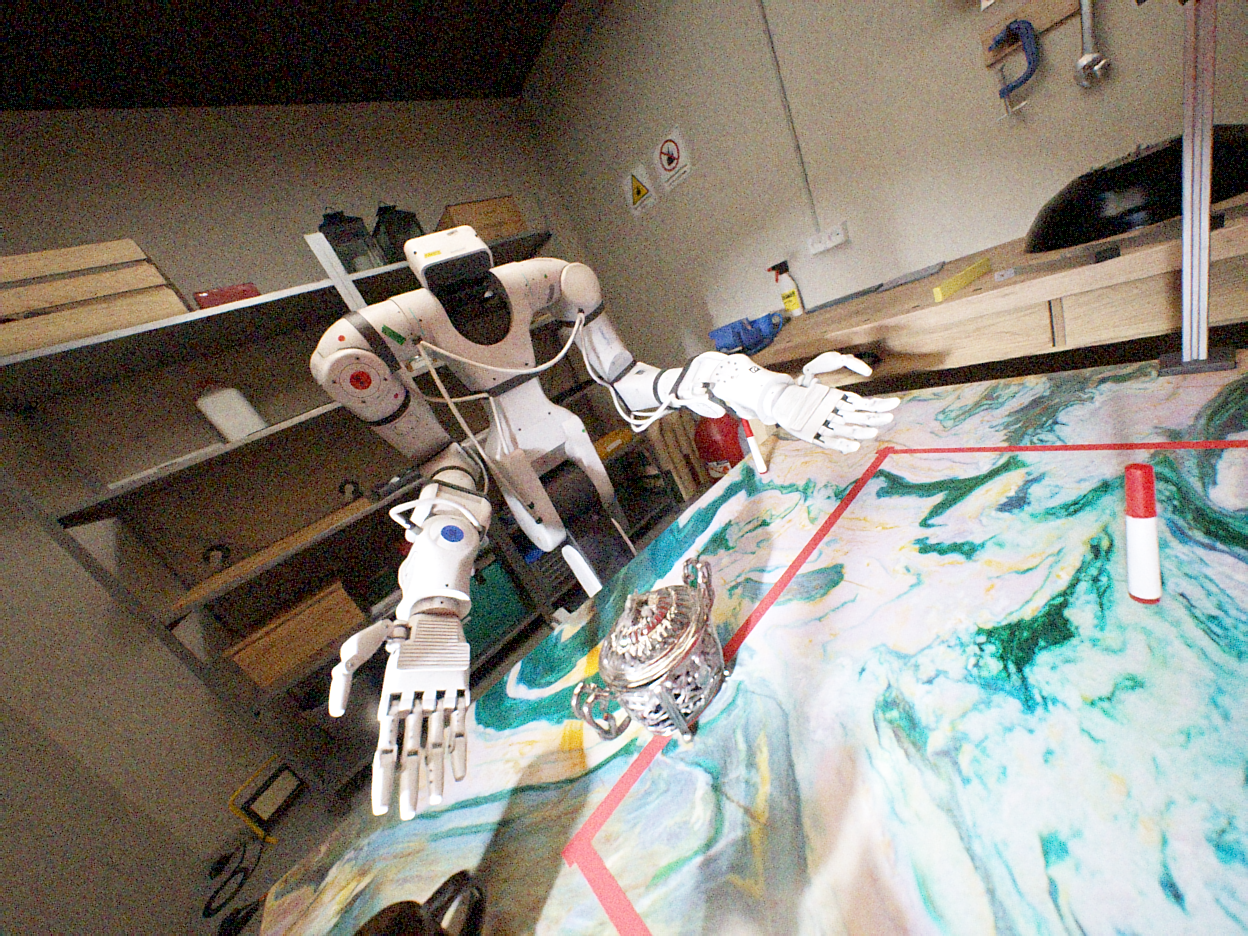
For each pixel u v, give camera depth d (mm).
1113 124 1041
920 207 1376
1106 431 521
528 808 396
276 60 1557
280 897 427
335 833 469
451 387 2138
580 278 840
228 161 1643
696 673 378
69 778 1345
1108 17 975
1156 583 322
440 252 655
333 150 1848
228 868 1493
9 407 1264
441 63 1906
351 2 1481
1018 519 456
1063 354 1314
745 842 302
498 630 1873
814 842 286
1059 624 344
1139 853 226
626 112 1948
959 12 1120
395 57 1769
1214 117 947
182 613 1246
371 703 1606
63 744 1393
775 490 736
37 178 1372
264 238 1704
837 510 607
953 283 989
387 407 688
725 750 366
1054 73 1064
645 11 1669
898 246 1470
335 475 1838
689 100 1721
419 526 481
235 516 1643
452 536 498
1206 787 237
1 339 1080
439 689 398
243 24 1396
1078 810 249
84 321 1160
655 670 358
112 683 1455
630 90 1880
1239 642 287
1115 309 807
